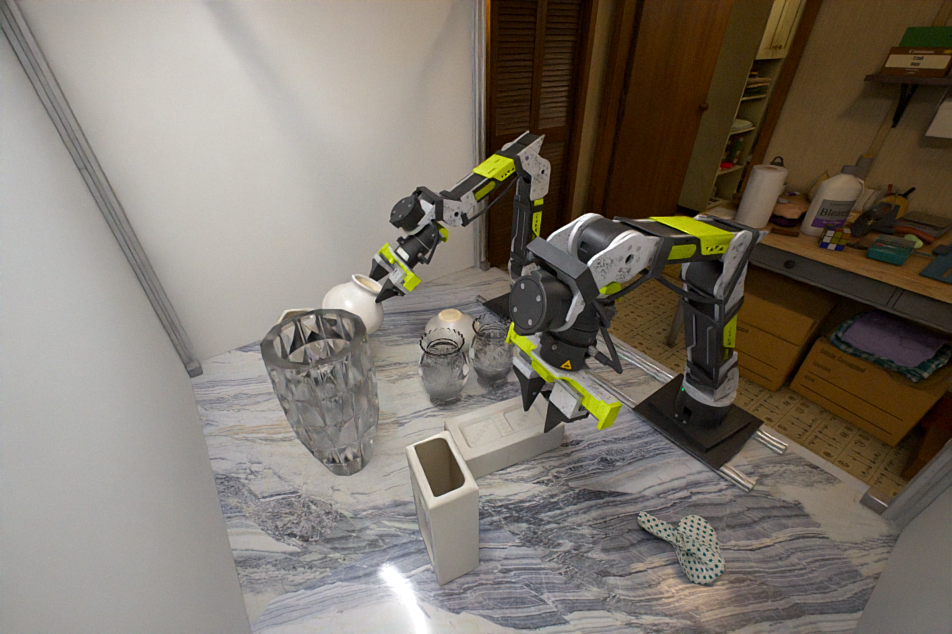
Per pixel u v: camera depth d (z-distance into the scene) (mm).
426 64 1053
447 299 1288
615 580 619
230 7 782
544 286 412
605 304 457
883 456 1678
